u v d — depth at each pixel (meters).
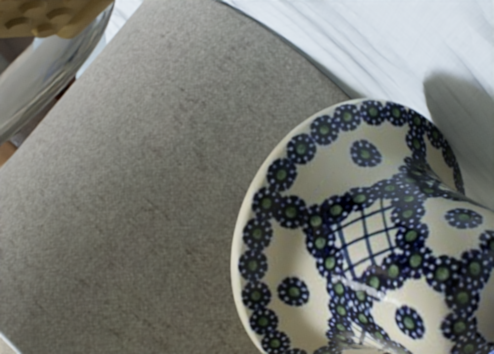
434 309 0.337
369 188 0.376
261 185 0.379
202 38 0.486
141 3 0.558
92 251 0.451
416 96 0.420
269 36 0.475
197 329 0.448
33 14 0.104
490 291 0.339
